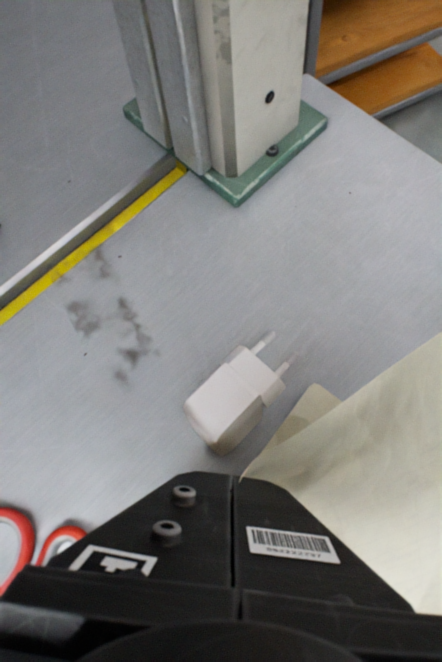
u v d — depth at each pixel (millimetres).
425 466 230
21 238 384
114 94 431
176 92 325
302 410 324
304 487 201
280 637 63
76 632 77
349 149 401
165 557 110
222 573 106
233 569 112
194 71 306
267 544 120
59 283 369
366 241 371
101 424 331
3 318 375
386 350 341
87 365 346
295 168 397
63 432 330
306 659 60
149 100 359
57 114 426
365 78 1346
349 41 1135
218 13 269
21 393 341
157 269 370
